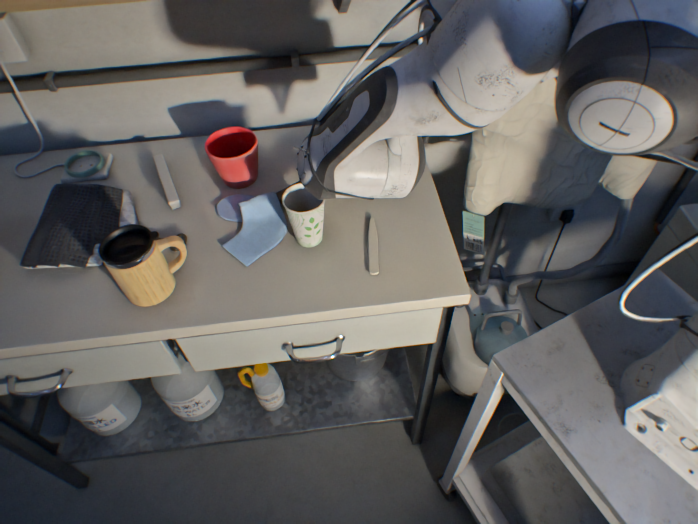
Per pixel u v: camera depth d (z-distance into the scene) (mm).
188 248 966
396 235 971
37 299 899
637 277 489
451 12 445
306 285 901
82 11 963
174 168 1119
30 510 1464
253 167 1039
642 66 313
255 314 865
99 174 1092
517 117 872
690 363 626
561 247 1755
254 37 1043
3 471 1538
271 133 1190
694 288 1405
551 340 823
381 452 1540
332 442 1564
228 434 1428
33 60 1025
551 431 735
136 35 1011
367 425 1595
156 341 878
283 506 1451
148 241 832
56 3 738
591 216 1640
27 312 882
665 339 818
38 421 1512
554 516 1126
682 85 313
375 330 938
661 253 1526
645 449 708
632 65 316
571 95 350
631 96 324
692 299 866
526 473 1186
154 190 1074
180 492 1484
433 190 1048
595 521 1117
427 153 1346
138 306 883
